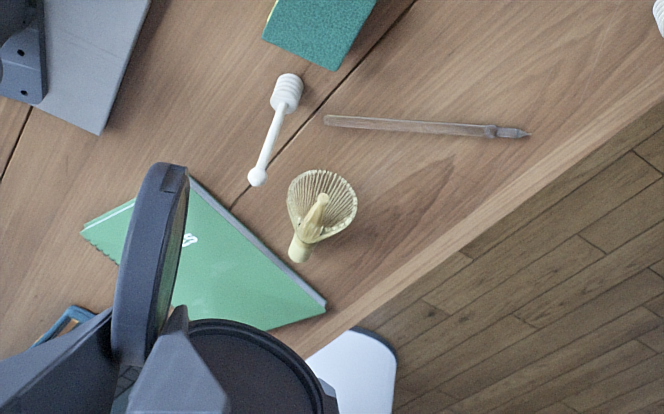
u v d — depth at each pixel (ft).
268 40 1.546
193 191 1.978
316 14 1.487
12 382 0.494
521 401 7.392
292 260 2.211
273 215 2.071
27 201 2.153
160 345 0.581
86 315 2.534
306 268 2.232
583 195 5.185
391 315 6.523
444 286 6.131
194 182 1.994
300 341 2.540
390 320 6.583
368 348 6.622
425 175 1.890
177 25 1.634
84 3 1.576
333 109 1.764
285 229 2.109
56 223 2.214
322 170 1.919
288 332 2.507
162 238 0.593
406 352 6.944
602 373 6.853
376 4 1.541
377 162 1.876
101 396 0.630
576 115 1.694
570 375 6.936
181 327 0.629
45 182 2.080
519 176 1.855
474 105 1.707
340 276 2.242
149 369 0.529
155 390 0.490
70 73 1.727
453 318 6.454
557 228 5.464
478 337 6.629
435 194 1.937
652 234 5.396
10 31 1.489
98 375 0.623
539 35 1.550
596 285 5.902
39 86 1.725
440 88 1.683
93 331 0.616
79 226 2.211
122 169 2.002
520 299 6.148
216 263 2.203
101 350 0.631
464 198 1.935
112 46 1.655
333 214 1.985
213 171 1.967
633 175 4.992
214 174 1.975
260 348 0.844
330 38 1.526
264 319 2.396
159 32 1.653
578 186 5.127
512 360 6.849
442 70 1.645
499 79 1.645
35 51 1.648
